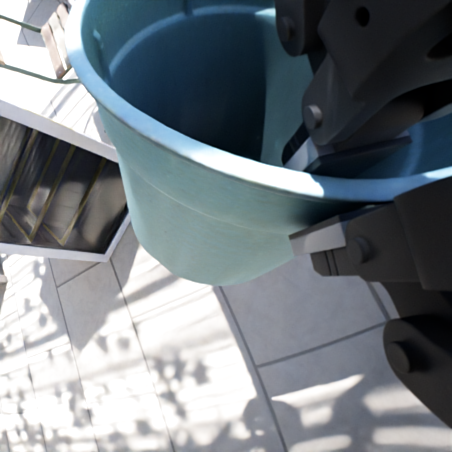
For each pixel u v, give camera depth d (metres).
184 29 0.162
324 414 0.677
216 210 0.095
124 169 0.147
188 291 1.092
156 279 1.208
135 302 1.271
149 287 1.228
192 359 1.036
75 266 1.592
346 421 0.629
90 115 1.650
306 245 0.070
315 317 0.752
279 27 0.051
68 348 1.547
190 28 0.162
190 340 1.055
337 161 0.055
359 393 0.620
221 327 0.974
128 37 0.155
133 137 0.097
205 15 0.155
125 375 1.251
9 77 2.509
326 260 0.067
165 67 0.180
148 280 1.237
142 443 1.127
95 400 1.355
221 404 0.923
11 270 2.074
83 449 1.357
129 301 1.297
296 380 0.759
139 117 0.082
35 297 1.824
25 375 1.796
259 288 0.896
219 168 0.069
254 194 0.077
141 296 1.252
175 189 0.101
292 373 0.773
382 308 0.617
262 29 0.149
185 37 0.166
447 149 0.073
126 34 0.153
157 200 0.129
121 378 1.264
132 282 1.299
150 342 1.185
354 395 0.629
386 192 0.053
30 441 1.671
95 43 0.131
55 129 0.913
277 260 0.132
